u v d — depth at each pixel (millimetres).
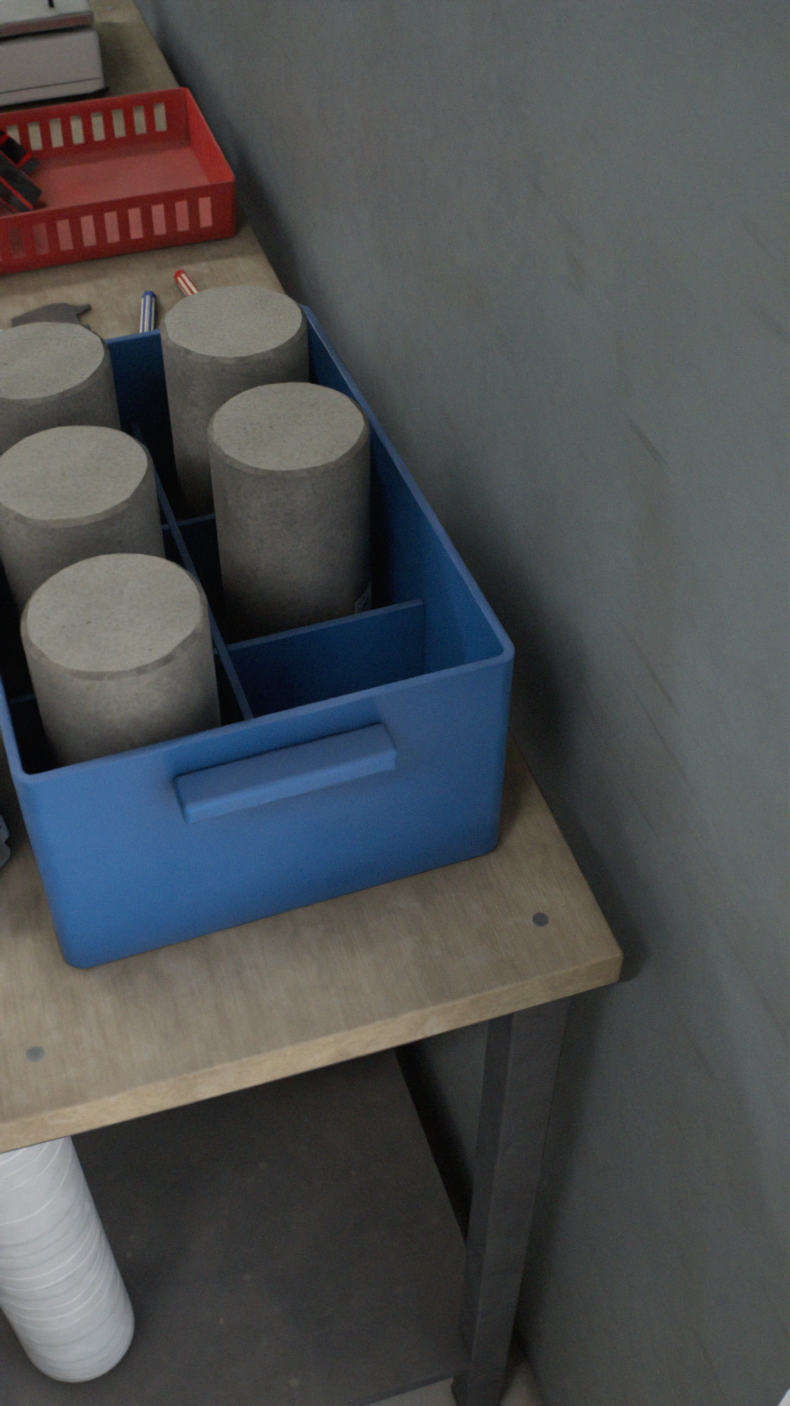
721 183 614
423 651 959
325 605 925
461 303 988
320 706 766
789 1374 828
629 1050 990
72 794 742
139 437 1051
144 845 789
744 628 690
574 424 840
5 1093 792
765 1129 792
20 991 838
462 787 855
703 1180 903
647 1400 1129
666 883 859
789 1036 738
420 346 1104
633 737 860
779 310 593
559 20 730
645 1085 973
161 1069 805
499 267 901
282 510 864
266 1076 829
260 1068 820
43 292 1389
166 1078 801
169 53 1952
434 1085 1709
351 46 1102
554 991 867
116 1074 802
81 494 829
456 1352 1376
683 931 849
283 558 891
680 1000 877
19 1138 792
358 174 1164
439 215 990
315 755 769
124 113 1580
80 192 1530
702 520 708
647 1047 953
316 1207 1480
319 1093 1573
